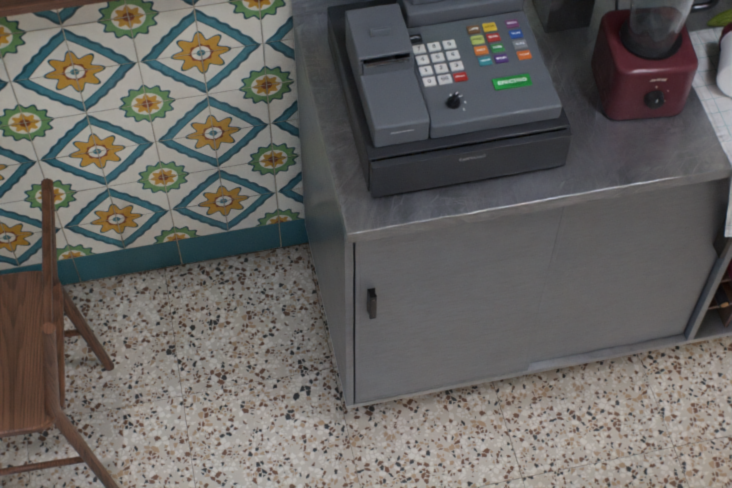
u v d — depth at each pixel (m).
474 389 3.106
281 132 2.945
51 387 2.452
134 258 3.246
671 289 2.851
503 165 2.325
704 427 3.049
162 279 3.292
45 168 2.867
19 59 2.561
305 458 2.994
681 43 2.374
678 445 3.021
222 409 3.069
